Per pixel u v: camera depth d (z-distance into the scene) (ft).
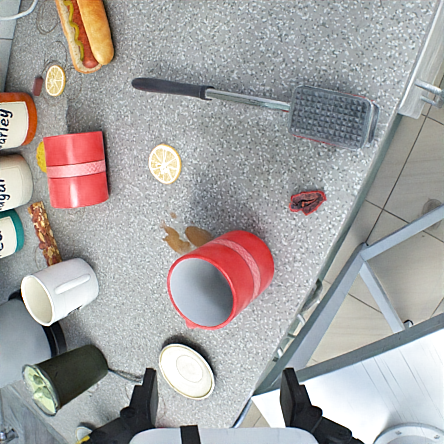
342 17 1.093
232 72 1.330
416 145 3.655
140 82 1.364
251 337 1.570
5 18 1.737
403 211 3.887
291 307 1.443
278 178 1.346
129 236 1.776
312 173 1.280
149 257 1.744
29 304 1.861
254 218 1.431
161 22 1.419
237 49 1.297
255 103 1.183
